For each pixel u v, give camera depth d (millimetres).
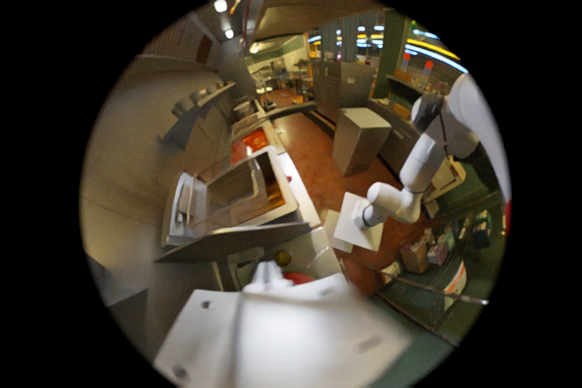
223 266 453
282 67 3020
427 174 163
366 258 1058
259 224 276
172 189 238
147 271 102
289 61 2448
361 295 890
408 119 707
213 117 837
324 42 851
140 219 135
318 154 1753
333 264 429
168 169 298
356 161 1194
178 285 187
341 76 754
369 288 901
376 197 318
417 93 480
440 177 533
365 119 768
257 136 982
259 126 977
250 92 1909
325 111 1567
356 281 979
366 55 1894
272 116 167
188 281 237
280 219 300
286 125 2306
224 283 394
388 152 1209
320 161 1688
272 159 356
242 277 467
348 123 858
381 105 867
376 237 568
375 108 982
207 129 701
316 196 1476
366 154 1092
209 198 374
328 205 1399
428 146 134
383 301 628
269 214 281
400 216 283
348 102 1139
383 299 655
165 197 267
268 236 267
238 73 1314
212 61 537
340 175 1531
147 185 180
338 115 946
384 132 775
